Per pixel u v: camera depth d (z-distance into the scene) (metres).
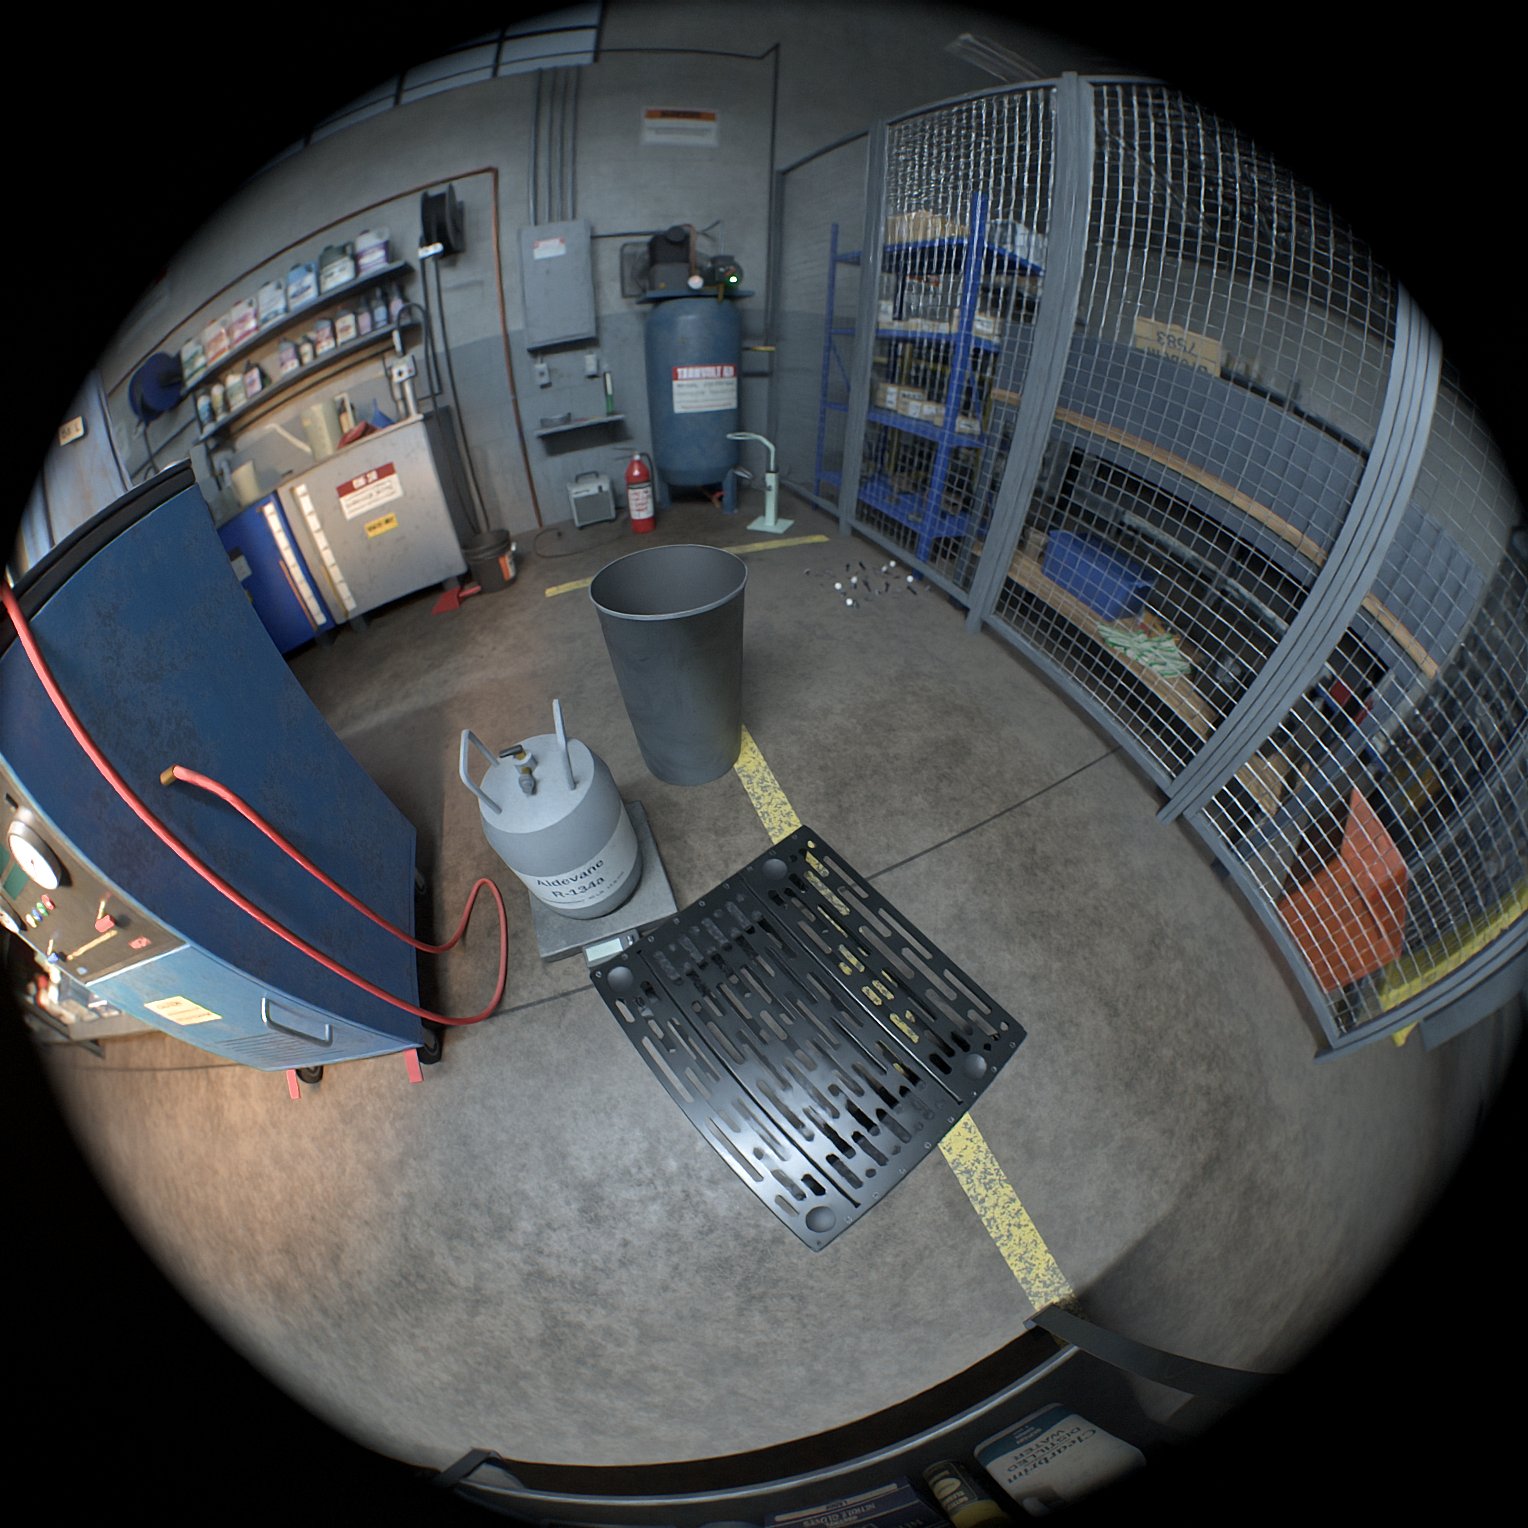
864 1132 0.488
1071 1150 0.575
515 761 0.610
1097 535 2.837
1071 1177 0.538
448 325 1.214
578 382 1.805
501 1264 0.409
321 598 1.430
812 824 1.063
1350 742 0.506
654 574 0.949
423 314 0.874
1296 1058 0.552
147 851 0.157
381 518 1.363
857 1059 0.555
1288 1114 0.460
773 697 1.343
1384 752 1.198
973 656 1.532
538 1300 0.374
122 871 0.116
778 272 1.615
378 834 0.683
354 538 1.344
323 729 0.565
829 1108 0.673
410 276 0.876
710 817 1.067
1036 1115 0.634
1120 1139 0.568
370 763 1.134
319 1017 0.377
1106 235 1.420
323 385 1.036
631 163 0.842
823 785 1.138
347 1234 0.330
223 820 0.291
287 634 1.399
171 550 0.181
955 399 1.270
